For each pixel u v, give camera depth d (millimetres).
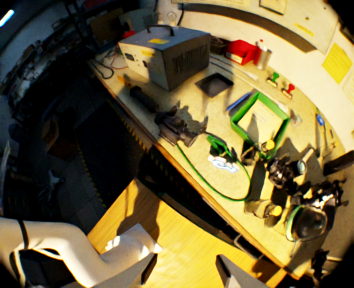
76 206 1058
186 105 341
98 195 1104
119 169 1204
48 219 959
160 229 333
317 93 246
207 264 251
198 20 505
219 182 243
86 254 113
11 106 1661
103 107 1657
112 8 837
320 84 206
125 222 353
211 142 272
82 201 1083
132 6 678
